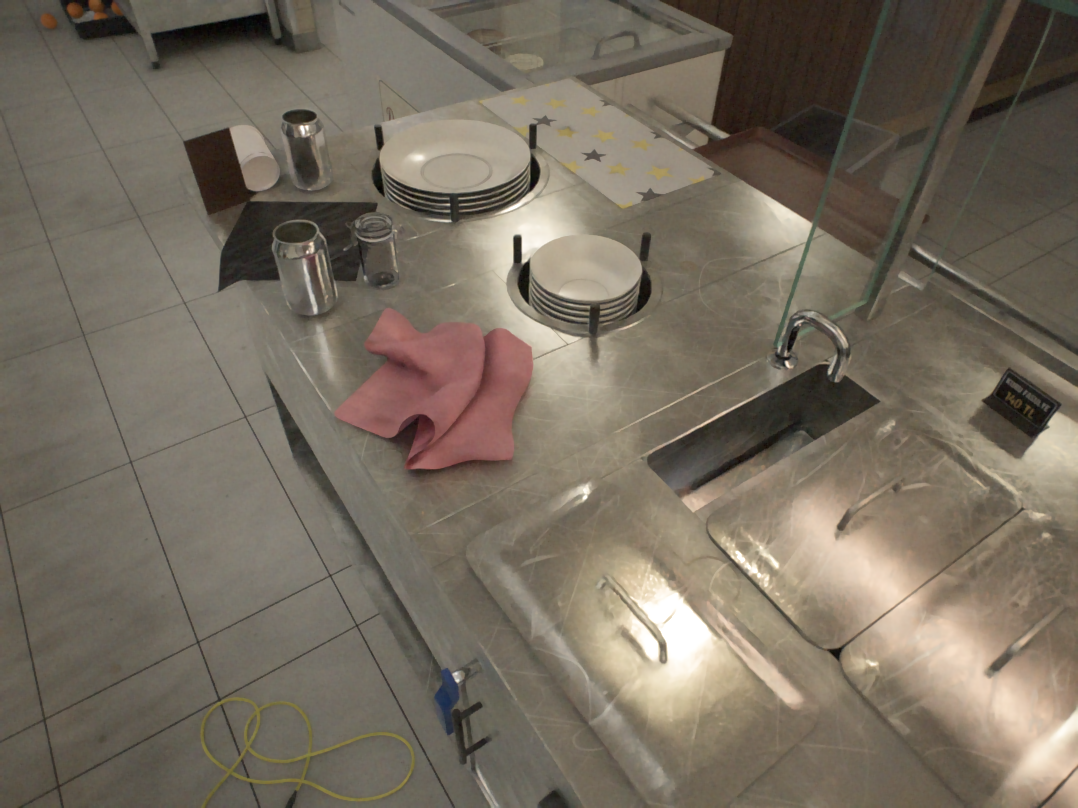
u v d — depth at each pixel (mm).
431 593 947
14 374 2179
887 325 1013
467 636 710
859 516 778
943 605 709
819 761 616
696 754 607
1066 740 628
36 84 3524
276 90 3544
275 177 1218
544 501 785
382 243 986
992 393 916
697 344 976
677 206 1211
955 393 924
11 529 1810
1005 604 711
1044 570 738
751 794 597
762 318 1017
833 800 596
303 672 1582
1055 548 757
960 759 612
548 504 783
